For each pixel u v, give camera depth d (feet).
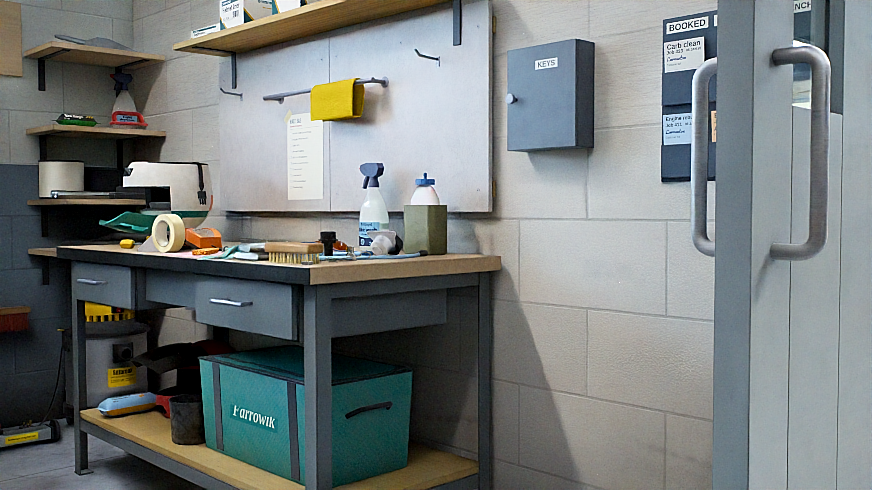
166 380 12.596
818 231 3.060
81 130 11.496
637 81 6.694
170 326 12.455
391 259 7.158
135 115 12.279
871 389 3.949
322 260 6.738
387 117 8.678
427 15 8.213
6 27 11.752
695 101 3.389
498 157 7.764
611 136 6.882
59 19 12.291
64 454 10.654
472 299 8.052
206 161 11.564
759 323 3.145
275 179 10.172
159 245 8.397
